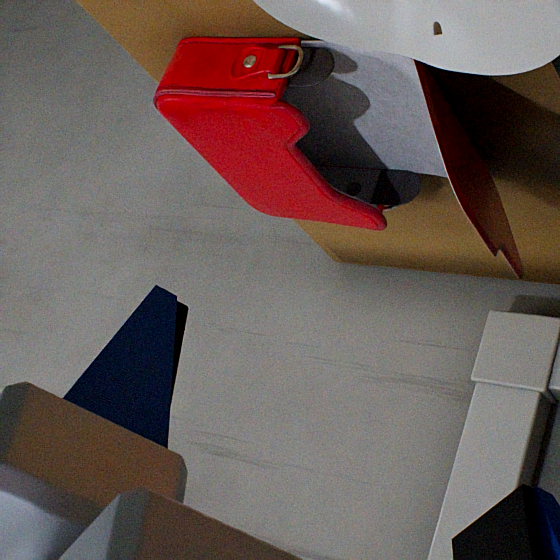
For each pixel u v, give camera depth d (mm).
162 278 828
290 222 794
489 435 627
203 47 518
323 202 562
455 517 615
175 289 818
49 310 870
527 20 352
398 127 538
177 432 759
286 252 783
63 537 90
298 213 588
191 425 756
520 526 143
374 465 677
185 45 524
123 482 93
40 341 860
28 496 88
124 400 107
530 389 626
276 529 690
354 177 594
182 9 506
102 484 92
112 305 841
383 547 651
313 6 413
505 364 639
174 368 122
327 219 582
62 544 91
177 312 129
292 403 725
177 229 843
